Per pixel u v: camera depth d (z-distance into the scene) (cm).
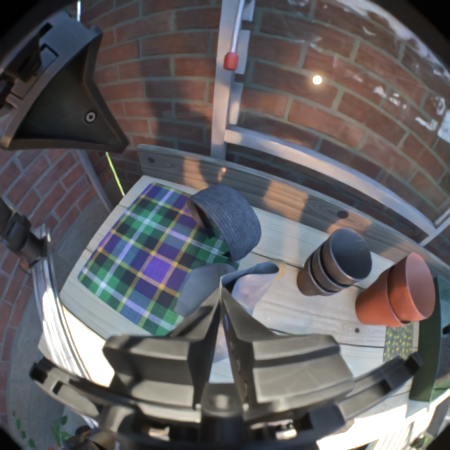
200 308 8.8
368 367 23.8
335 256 29.1
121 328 27.0
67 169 53.6
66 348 19.9
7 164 25.3
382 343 26.6
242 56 21.0
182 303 30.7
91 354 22.8
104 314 27.7
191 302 31.0
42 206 46.5
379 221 34.0
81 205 68.4
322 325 30.1
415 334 26.2
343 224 38.1
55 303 24.3
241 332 6.7
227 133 34.6
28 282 43.3
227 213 25.5
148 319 28.6
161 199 43.9
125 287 31.2
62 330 21.7
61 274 63.8
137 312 29.0
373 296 25.9
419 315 14.8
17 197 33.5
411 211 28.5
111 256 34.3
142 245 36.5
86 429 36.4
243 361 5.5
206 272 32.9
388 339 26.8
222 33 17.4
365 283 35.5
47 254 29.7
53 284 27.4
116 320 27.6
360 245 24.5
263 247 39.1
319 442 14.6
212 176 41.5
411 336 26.0
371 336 28.0
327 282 23.9
